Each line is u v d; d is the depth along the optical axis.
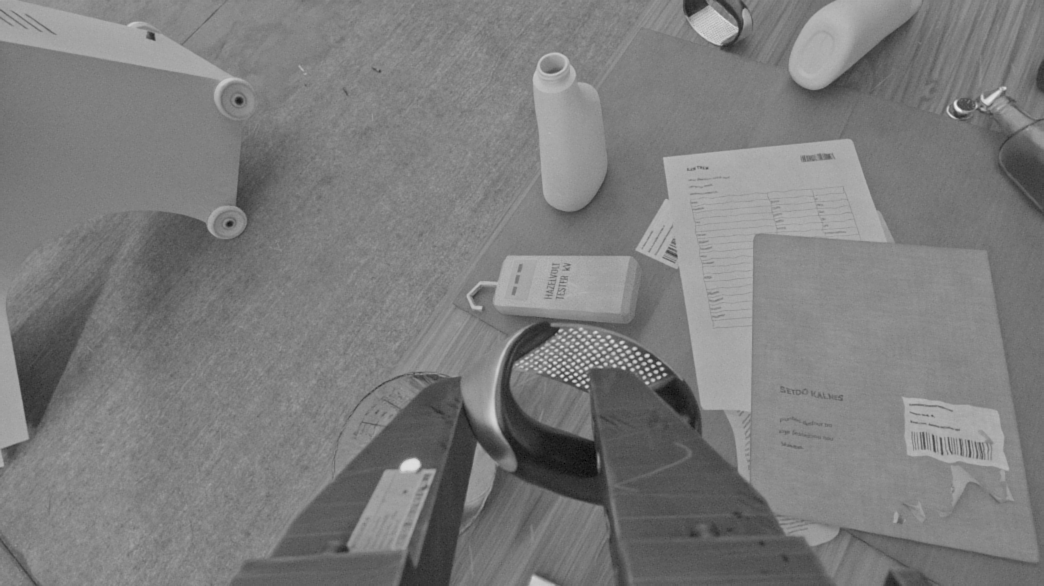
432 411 0.140
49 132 1.161
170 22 2.236
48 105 1.134
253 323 1.557
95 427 1.506
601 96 0.588
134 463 1.440
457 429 0.134
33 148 1.152
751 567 0.079
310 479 1.339
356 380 1.428
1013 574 0.360
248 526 1.318
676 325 0.469
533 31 1.850
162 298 1.652
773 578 0.076
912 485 0.386
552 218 0.535
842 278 0.456
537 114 0.405
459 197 1.616
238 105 1.459
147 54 1.352
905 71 0.540
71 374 1.594
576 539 0.417
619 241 0.512
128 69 1.222
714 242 0.492
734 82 0.565
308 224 1.672
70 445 1.496
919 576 0.080
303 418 1.410
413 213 1.621
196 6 2.251
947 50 0.541
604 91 0.590
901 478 0.389
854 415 0.411
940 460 0.389
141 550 1.339
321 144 1.803
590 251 0.513
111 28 1.451
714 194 0.514
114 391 1.544
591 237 0.519
